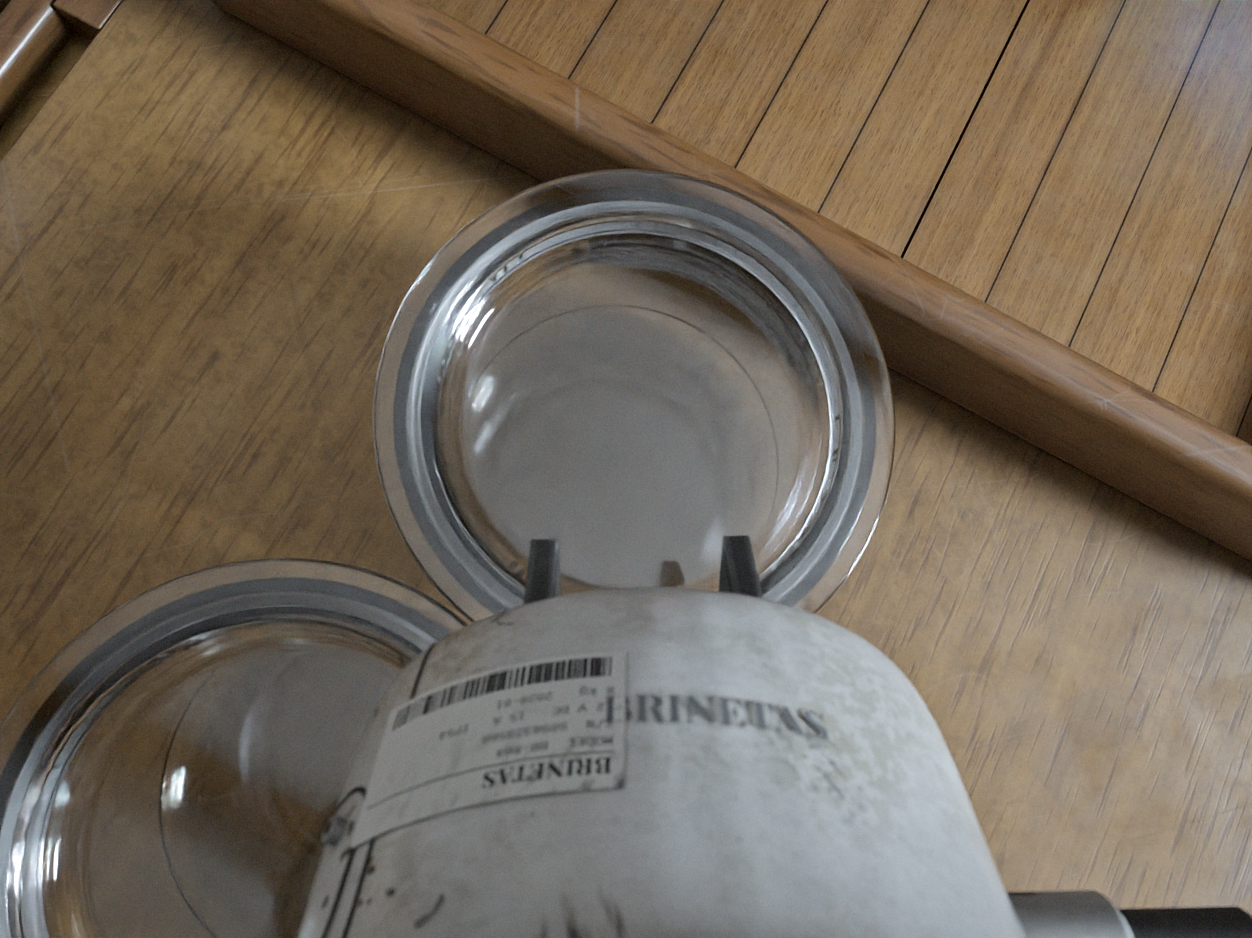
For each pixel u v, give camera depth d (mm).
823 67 1069
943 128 1069
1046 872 217
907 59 1082
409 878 74
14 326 218
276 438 219
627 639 91
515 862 71
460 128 229
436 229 233
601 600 98
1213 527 225
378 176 234
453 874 72
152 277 224
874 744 85
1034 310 1037
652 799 75
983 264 1042
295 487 218
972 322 203
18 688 204
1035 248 1052
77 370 218
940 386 229
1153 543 235
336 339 225
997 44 1097
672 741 80
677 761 78
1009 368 204
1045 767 222
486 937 66
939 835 80
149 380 219
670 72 1049
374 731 96
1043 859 218
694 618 95
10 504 211
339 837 85
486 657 93
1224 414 1035
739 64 1059
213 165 230
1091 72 1103
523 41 1039
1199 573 235
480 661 93
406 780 84
